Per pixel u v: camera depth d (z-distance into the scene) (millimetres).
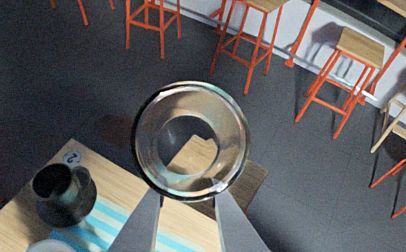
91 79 1838
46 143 1544
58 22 1947
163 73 2072
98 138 1686
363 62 1745
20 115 1550
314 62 2547
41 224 506
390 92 2548
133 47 2088
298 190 2027
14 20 1820
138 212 173
